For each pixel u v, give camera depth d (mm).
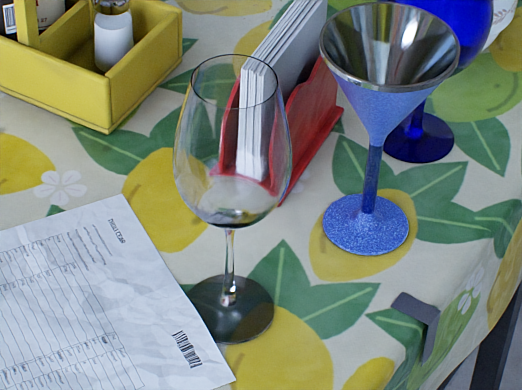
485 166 1169
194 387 983
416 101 973
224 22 1300
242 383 989
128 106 1186
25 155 1153
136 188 1130
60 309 1029
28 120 1185
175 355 1003
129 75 1165
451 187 1148
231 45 1274
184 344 1010
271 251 1085
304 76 1138
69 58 1239
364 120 1010
